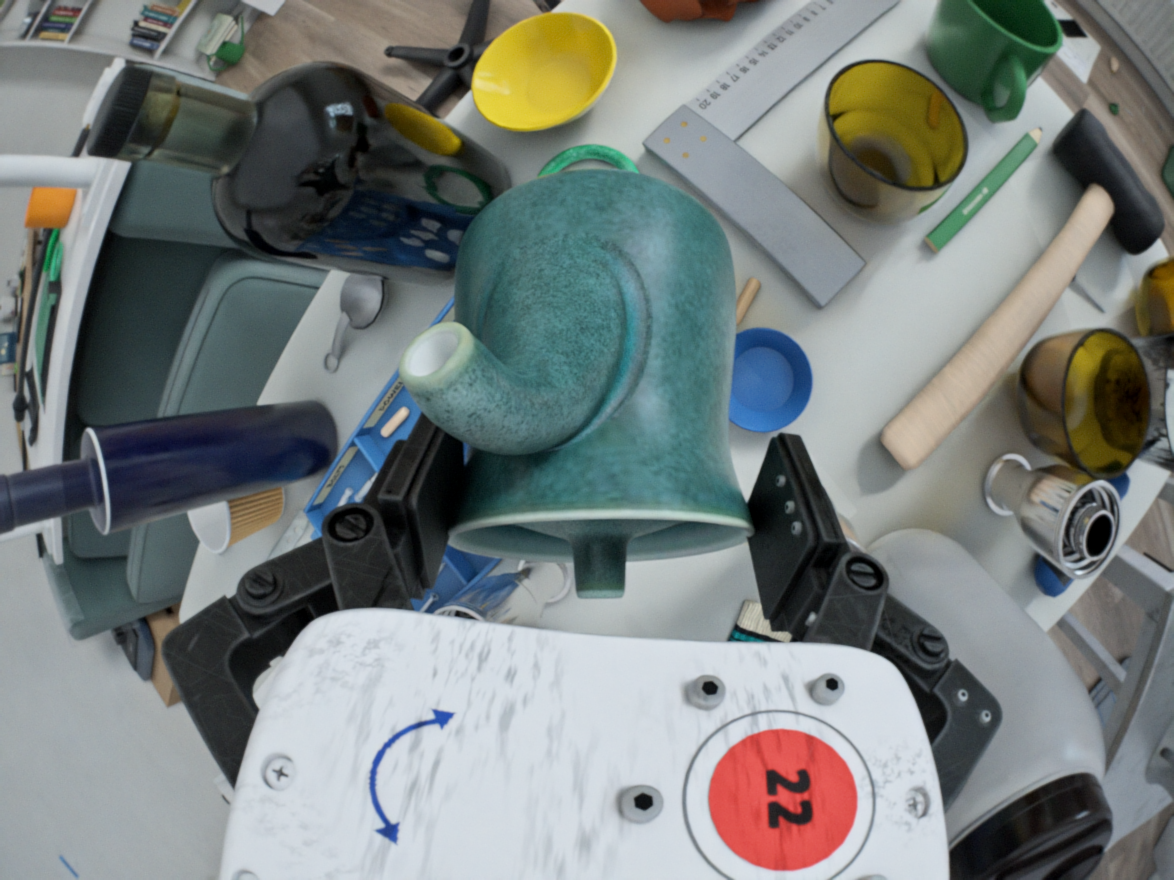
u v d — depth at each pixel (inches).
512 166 12.98
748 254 11.39
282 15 52.20
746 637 12.40
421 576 4.29
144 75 3.87
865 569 3.66
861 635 3.12
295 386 16.70
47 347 17.75
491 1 41.25
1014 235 8.86
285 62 52.23
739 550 12.40
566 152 12.03
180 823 39.94
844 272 10.22
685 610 13.06
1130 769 6.54
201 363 27.75
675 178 11.66
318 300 15.86
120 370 27.65
